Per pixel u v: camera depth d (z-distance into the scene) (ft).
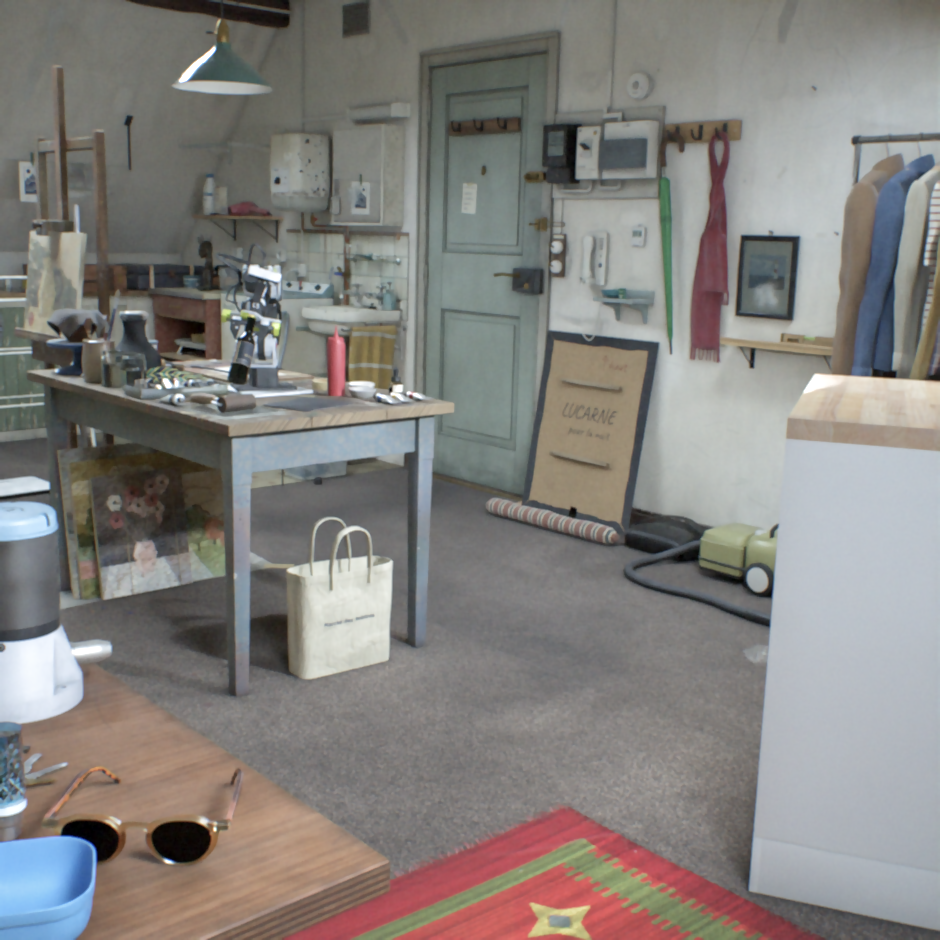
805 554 6.927
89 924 2.761
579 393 16.948
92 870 2.718
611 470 16.425
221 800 3.375
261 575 13.869
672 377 15.845
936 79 12.698
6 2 18.882
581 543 15.705
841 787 7.097
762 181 14.463
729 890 7.421
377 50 19.790
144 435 11.112
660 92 15.476
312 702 10.190
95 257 24.332
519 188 17.670
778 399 14.633
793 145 14.087
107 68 20.834
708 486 15.593
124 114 21.830
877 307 11.791
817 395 7.855
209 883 2.947
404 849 7.807
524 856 7.733
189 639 11.659
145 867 3.012
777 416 14.671
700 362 15.469
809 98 13.860
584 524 15.835
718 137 14.643
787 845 7.278
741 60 14.498
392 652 11.451
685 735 9.720
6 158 21.319
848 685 6.975
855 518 6.793
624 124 15.654
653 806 8.491
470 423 19.075
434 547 15.307
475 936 6.844
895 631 6.826
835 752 7.072
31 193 21.015
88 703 4.031
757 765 9.200
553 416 17.302
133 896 2.881
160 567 13.210
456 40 18.307
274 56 22.101
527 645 11.749
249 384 11.578
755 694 10.639
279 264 22.750
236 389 11.343
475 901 7.205
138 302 23.107
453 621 12.413
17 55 19.746
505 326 18.208
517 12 17.261
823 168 13.823
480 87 18.021
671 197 15.529
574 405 17.007
